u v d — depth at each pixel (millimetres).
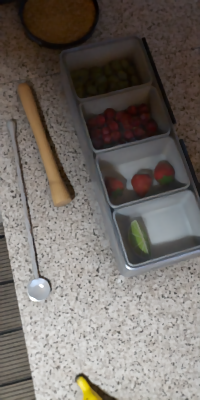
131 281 687
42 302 671
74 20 793
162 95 691
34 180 721
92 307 673
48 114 754
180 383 652
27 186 718
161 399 644
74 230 703
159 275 692
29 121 731
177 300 684
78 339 660
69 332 662
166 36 809
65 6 799
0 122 745
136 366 655
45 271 684
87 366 651
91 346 658
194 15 824
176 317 677
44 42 768
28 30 771
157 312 677
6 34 790
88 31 788
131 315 674
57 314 668
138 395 644
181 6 828
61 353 653
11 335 1542
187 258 679
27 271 682
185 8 827
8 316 1558
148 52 708
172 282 690
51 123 750
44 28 785
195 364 660
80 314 670
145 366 655
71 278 683
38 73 774
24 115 751
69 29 788
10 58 778
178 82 785
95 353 656
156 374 653
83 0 807
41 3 797
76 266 688
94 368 650
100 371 650
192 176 658
